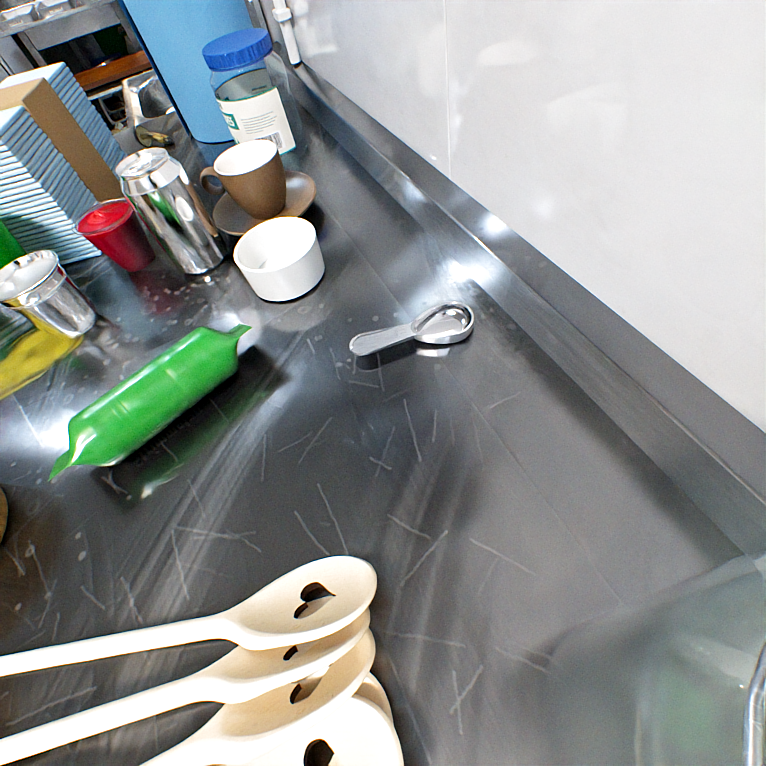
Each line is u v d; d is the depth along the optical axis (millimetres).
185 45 601
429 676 235
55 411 405
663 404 257
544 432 308
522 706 221
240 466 334
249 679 210
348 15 493
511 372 343
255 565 287
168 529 313
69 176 533
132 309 480
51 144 515
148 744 239
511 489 288
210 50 520
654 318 274
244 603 259
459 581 260
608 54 222
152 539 311
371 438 329
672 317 260
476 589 256
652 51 201
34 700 262
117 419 324
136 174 395
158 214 422
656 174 227
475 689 228
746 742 71
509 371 344
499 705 223
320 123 689
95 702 255
